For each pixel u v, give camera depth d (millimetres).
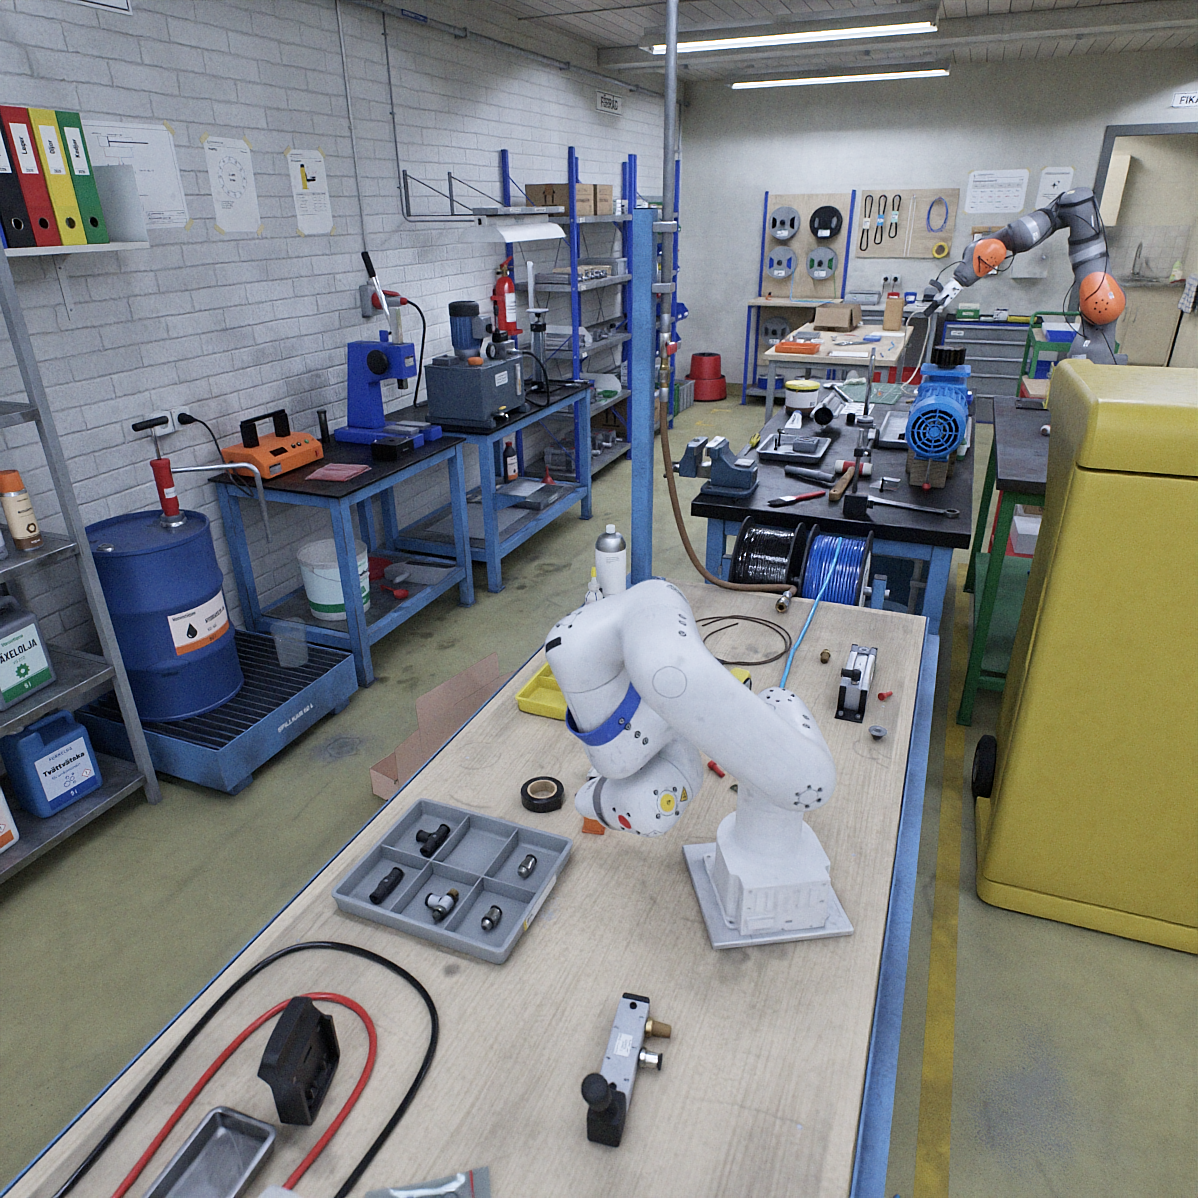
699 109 7272
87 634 2799
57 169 2188
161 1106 831
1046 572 1918
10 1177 1621
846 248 7222
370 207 3770
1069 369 2080
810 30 4347
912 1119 1699
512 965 979
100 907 2247
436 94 4086
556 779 1264
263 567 3500
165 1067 861
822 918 1006
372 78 3654
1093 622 1837
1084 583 1813
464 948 988
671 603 858
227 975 972
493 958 974
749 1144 789
